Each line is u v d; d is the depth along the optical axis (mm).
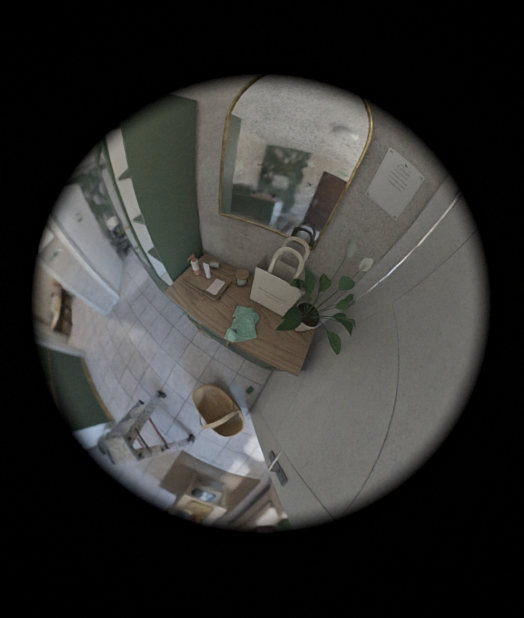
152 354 1028
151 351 1041
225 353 1277
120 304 1147
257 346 571
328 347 578
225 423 839
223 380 1120
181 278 672
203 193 433
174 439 554
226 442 713
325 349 596
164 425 619
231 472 445
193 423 761
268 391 982
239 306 646
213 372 1141
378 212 203
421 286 144
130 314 1148
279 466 185
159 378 918
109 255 960
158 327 1212
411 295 182
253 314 623
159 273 798
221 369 1178
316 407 355
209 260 783
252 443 754
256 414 813
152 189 212
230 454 619
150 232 344
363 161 103
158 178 195
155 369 954
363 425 132
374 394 174
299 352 589
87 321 702
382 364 210
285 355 570
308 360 708
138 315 1188
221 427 764
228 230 597
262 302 661
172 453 415
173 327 1271
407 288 203
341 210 285
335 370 415
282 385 814
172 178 247
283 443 308
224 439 732
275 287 518
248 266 764
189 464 386
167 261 548
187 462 398
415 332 138
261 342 584
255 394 1101
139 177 126
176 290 626
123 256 1607
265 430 507
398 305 232
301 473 114
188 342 1237
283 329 441
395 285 266
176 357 1111
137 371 843
